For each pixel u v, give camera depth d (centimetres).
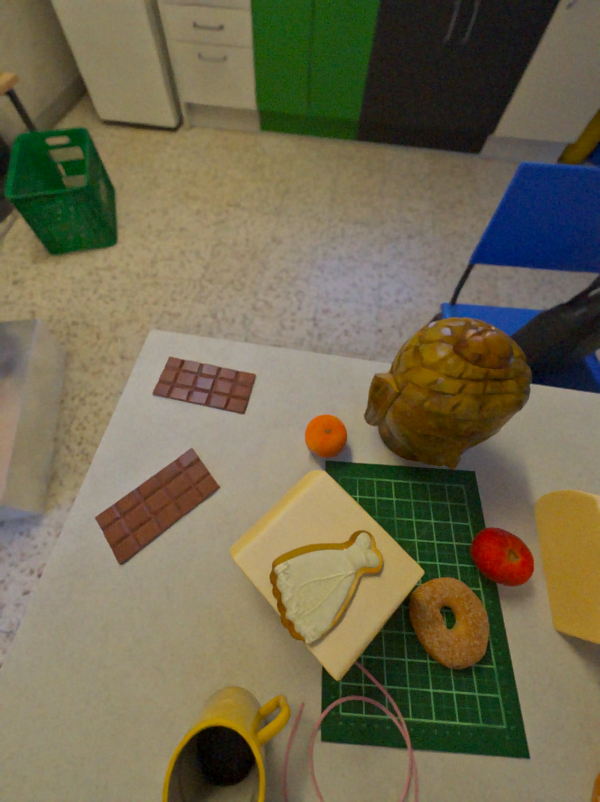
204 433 48.4
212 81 199.7
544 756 33.4
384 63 180.6
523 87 180.2
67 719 33.9
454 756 33.2
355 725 33.9
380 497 44.4
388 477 45.7
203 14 175.0
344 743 33.5
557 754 33.5
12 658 36.1
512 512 44.2
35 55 203.2
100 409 129.1
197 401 50.2
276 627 37.8
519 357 32.1
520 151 211.3
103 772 32.2
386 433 47.2
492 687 35.5
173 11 175.8
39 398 117.5
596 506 35.2
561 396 52.5
